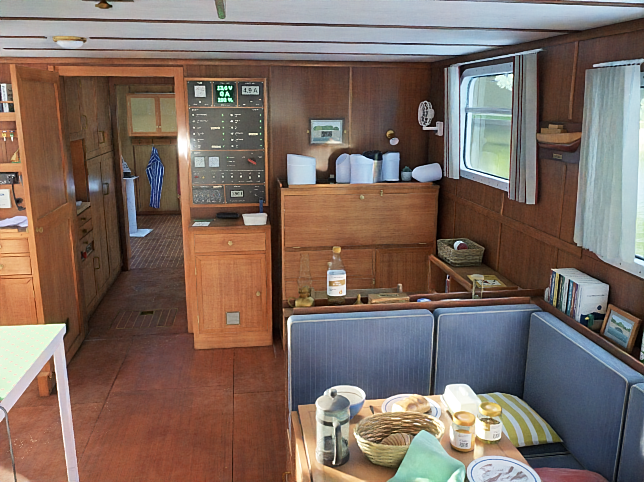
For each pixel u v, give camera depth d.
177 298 5.219
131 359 3.970
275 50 3.352
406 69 4.218
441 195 4.101
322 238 3.984
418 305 2.467
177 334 4.405
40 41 2.884
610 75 2.078
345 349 2.369
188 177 4.163
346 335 2.356
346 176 4.070
